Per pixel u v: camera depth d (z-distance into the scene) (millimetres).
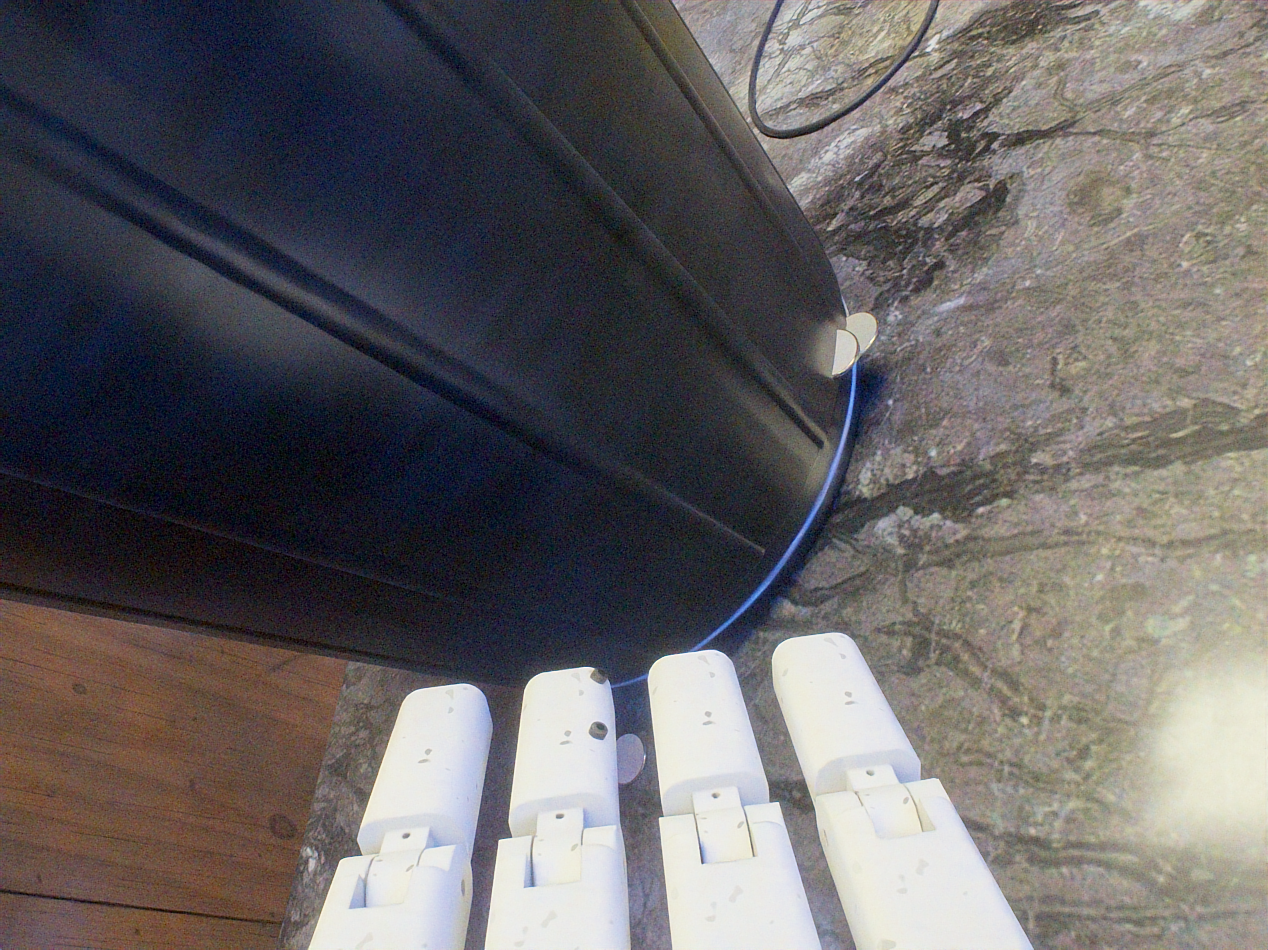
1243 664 180
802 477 257
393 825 100
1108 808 187
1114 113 273
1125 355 233
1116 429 226
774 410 239
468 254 159
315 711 1116
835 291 280
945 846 84
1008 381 258
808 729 106
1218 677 183
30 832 835
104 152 117
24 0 105
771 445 242
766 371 231
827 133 390
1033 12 324
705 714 110
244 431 153
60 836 854
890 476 275
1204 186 238
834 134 385
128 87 116
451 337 164
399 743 113
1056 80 299
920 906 78
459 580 207
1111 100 277
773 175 259
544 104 163
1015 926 75
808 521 274
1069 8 310
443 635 228
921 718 230
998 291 276
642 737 303
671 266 196
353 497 174
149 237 126
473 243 159
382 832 100
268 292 140
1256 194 225
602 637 250
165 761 956
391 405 164
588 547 217
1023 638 219
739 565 256
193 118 122
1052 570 222
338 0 130
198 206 128
